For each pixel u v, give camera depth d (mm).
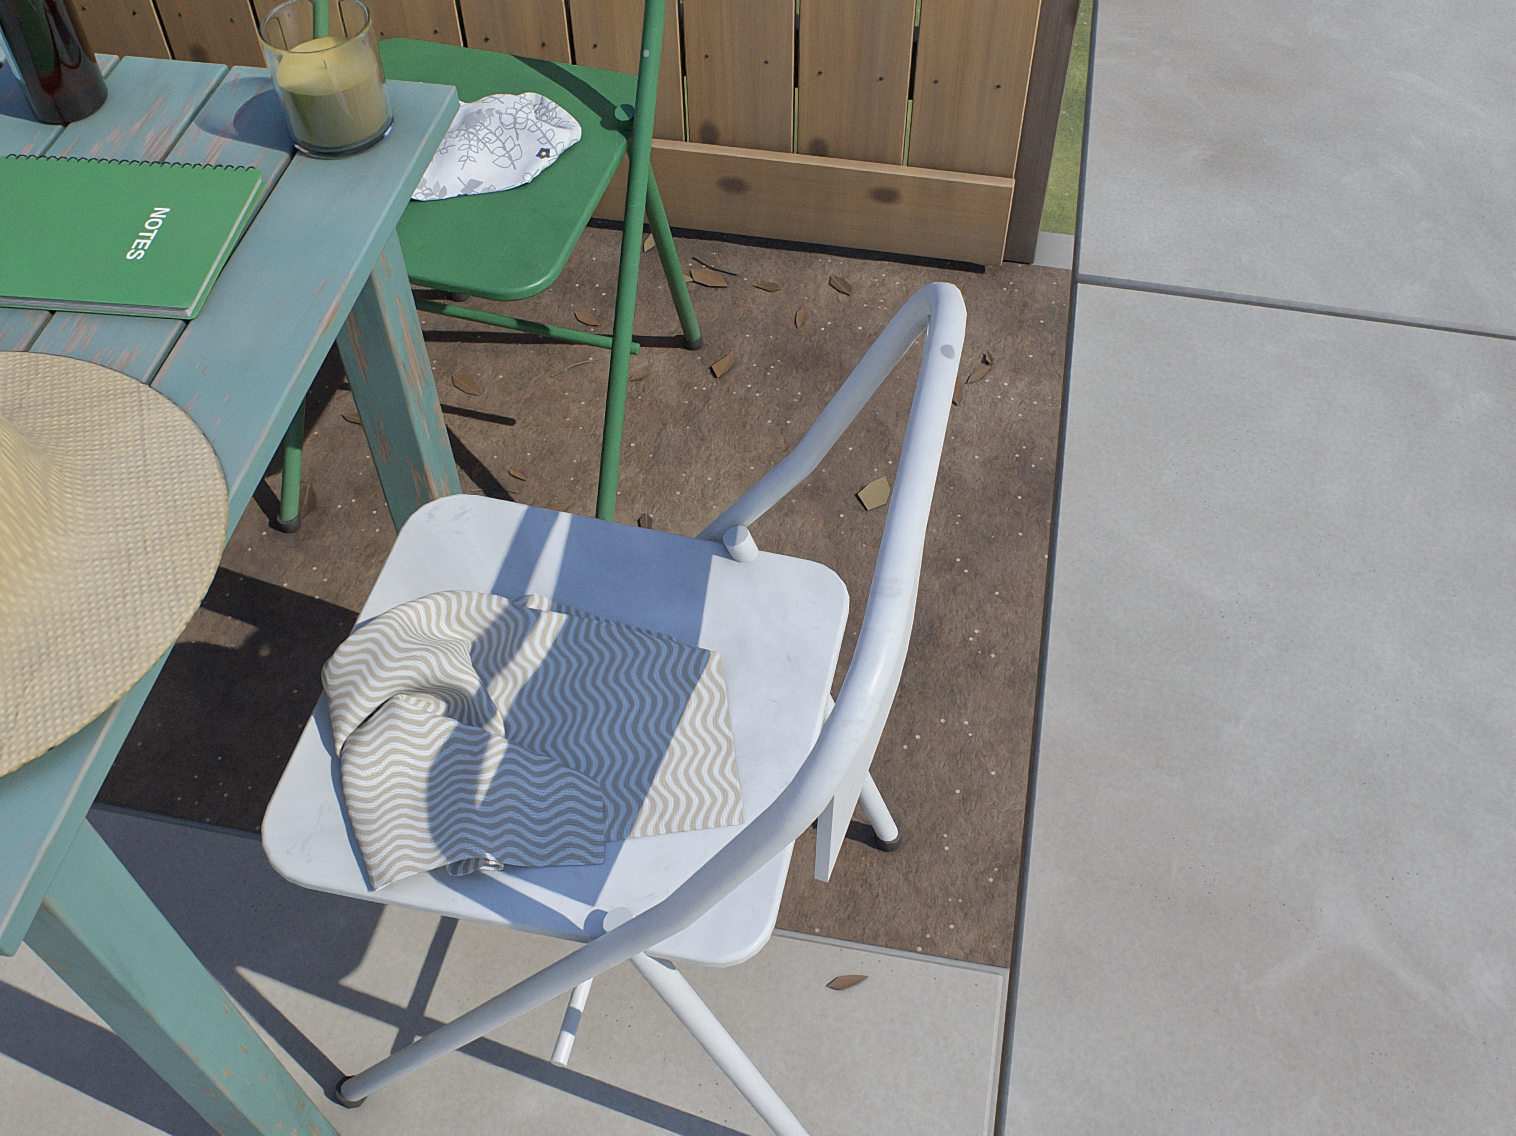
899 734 1599
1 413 876
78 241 989
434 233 1432
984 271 2072
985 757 1583
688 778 1051
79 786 741
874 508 1801
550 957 1446
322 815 1036
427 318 2022
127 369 927
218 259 986
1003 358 1962
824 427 1058
